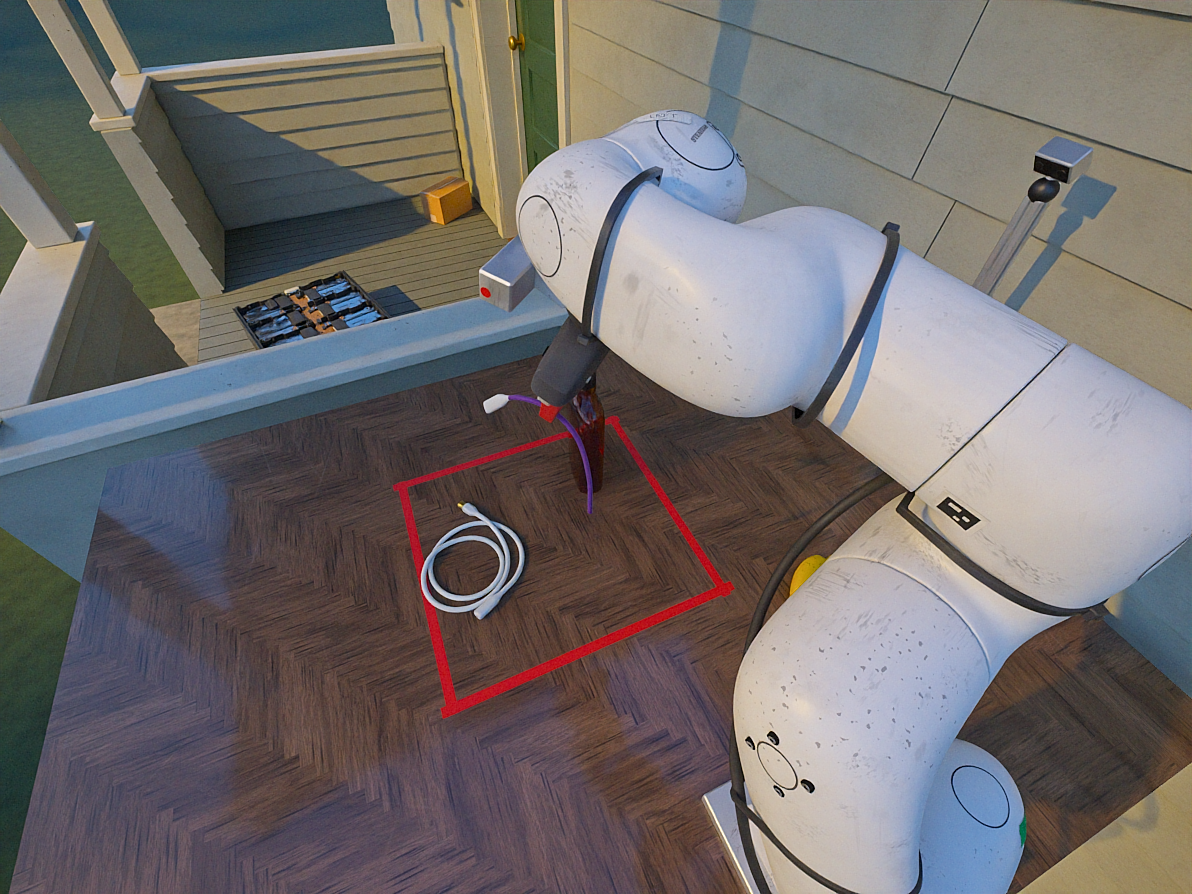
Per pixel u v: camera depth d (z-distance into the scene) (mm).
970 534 208
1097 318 666
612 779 585
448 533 791
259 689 648
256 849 543
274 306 2378
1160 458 166
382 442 925
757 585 742
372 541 790
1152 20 551
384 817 562
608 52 1500
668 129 260
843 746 194
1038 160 581
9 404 1018
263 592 734
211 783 582
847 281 209
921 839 309
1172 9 529
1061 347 190
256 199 3141
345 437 933
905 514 230
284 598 728
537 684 653
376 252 3014
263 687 650
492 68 2524
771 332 198
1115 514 170
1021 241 635
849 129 891
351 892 521
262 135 2961
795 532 801
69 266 1366
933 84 749
